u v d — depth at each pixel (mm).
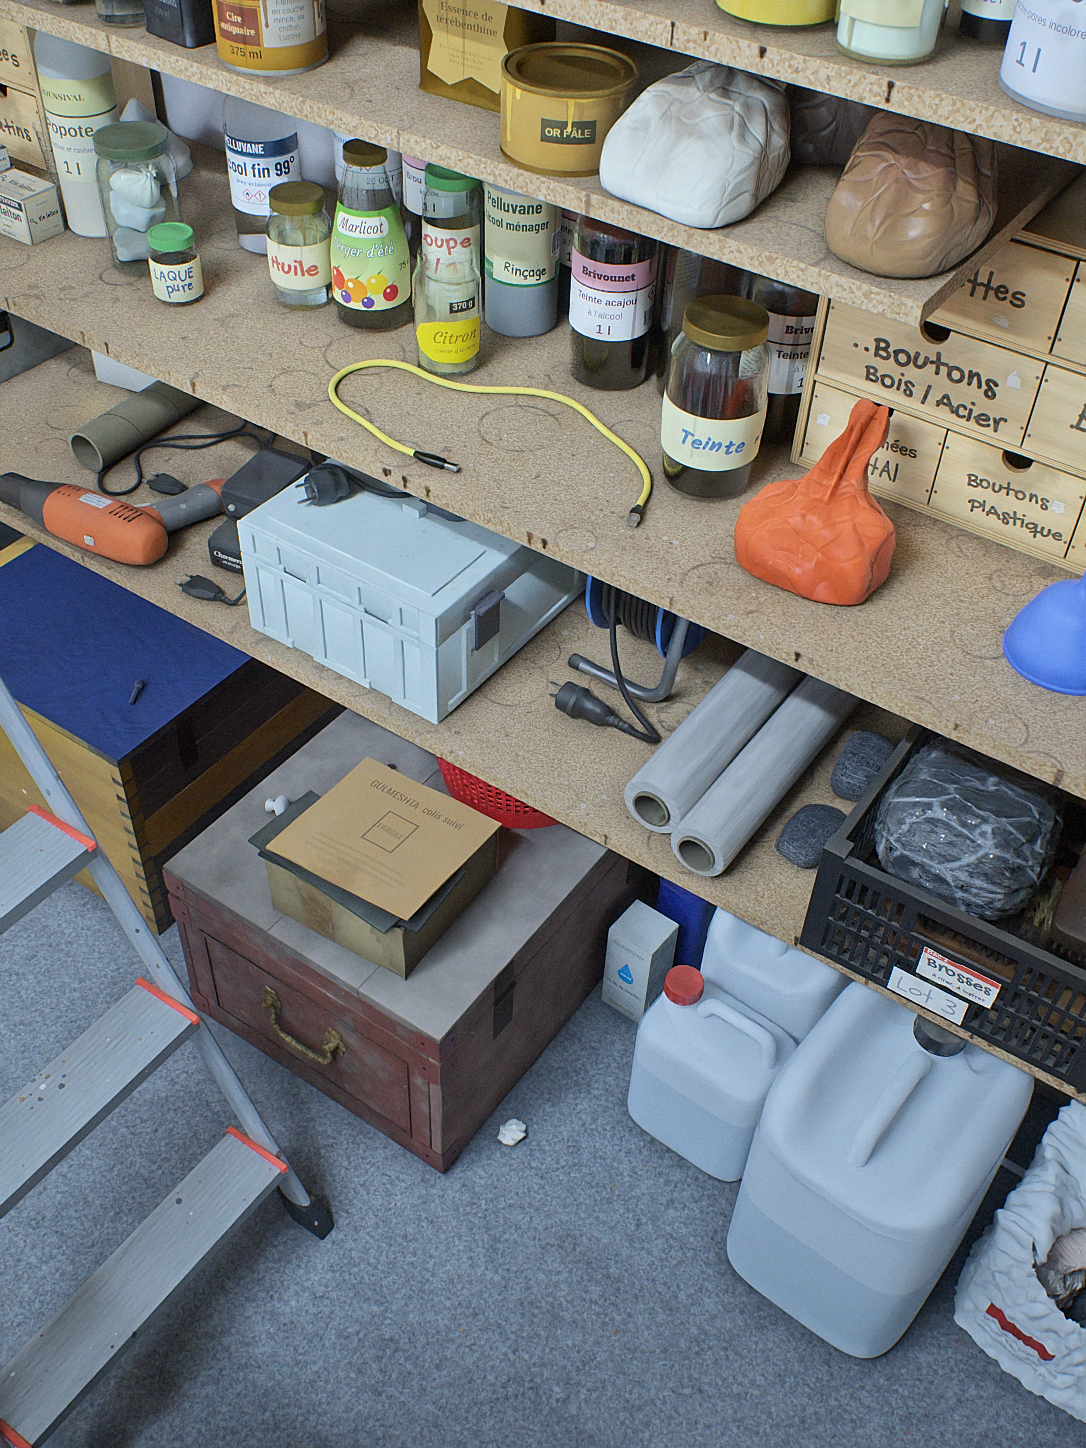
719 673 1724
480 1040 1816
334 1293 1796
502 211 1491
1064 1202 1633
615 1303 1800
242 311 1608
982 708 1186
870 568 1254
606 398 1506
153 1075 2006
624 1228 1871
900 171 1006
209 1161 1755
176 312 1601
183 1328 1758
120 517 1792
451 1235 1855
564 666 1723
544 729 1645
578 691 1636
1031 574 1318
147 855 2063
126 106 1803
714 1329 1781
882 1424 1707
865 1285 1634
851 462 1260
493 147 1166
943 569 1318
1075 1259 1667
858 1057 1665
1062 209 1202
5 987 2101
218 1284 1798
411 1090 1820
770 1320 1792
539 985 1918
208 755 2085
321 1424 1684
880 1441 1693
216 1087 1996
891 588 1296
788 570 1270
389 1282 1808
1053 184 1162
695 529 1348
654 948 1985
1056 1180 1635
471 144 1168
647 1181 1919
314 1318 1772
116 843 2071
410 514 1662
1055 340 1221
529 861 1897
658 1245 1856
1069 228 1176
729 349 1269
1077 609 1181
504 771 1595
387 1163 1924
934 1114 1629
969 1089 1641
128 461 1993
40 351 2154
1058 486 1283
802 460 1425
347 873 1721
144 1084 1996
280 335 1574
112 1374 1716
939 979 1351
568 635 1764
